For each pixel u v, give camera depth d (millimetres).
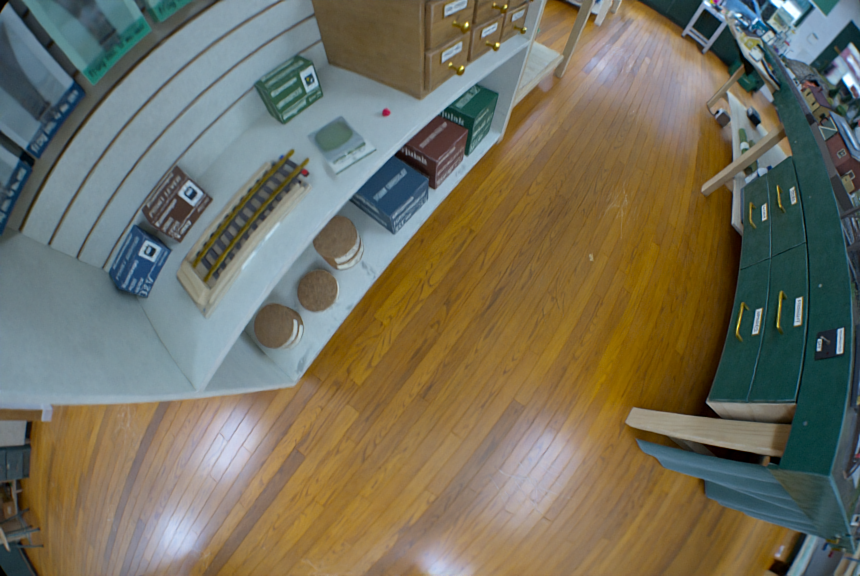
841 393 168
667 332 1051
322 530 821
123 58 196
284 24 419
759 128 1240
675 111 1452
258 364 748
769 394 359
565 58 1273
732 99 1284
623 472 902
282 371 851
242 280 458
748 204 700
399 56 476
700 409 964
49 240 223
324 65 600
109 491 712
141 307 433
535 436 944
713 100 1478
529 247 1117
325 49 555
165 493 780
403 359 1000
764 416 389
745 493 529
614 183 1224
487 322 1041
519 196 1173
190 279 420
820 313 285
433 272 1079
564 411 967
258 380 660
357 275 943
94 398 189
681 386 992
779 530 684
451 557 814
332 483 876
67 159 200
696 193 1260
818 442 177
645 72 1553
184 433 872
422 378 986
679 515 830
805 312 335
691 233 1186
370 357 997
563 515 861
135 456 806
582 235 1142
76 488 648
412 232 986
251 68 442
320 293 894
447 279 1074
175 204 413
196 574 671
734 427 468
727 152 1411
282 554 774
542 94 1357
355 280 939
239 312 444
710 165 1341
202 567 692
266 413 926
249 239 452
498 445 934
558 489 891
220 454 869
